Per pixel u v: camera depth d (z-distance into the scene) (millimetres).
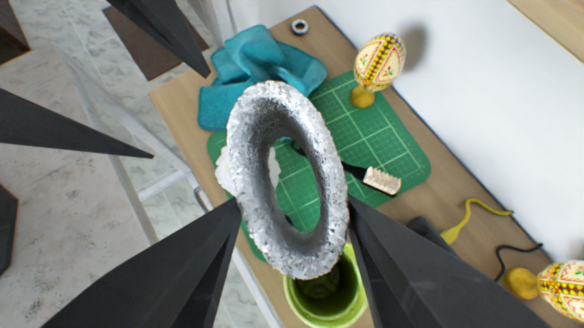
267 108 122
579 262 290
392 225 89
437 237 363
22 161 391
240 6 908
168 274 69
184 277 71
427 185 418
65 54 477
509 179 376
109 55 1522
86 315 56
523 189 366
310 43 503
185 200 1264
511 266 381
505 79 308
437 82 391
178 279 68
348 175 420
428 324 57
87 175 385
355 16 462
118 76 1478
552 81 271
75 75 468
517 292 361
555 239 365
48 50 453
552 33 128
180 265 72
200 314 88
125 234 359
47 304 333
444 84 383
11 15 1550
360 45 492
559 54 255
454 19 321
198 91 471
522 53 280
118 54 1524
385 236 83
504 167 372
